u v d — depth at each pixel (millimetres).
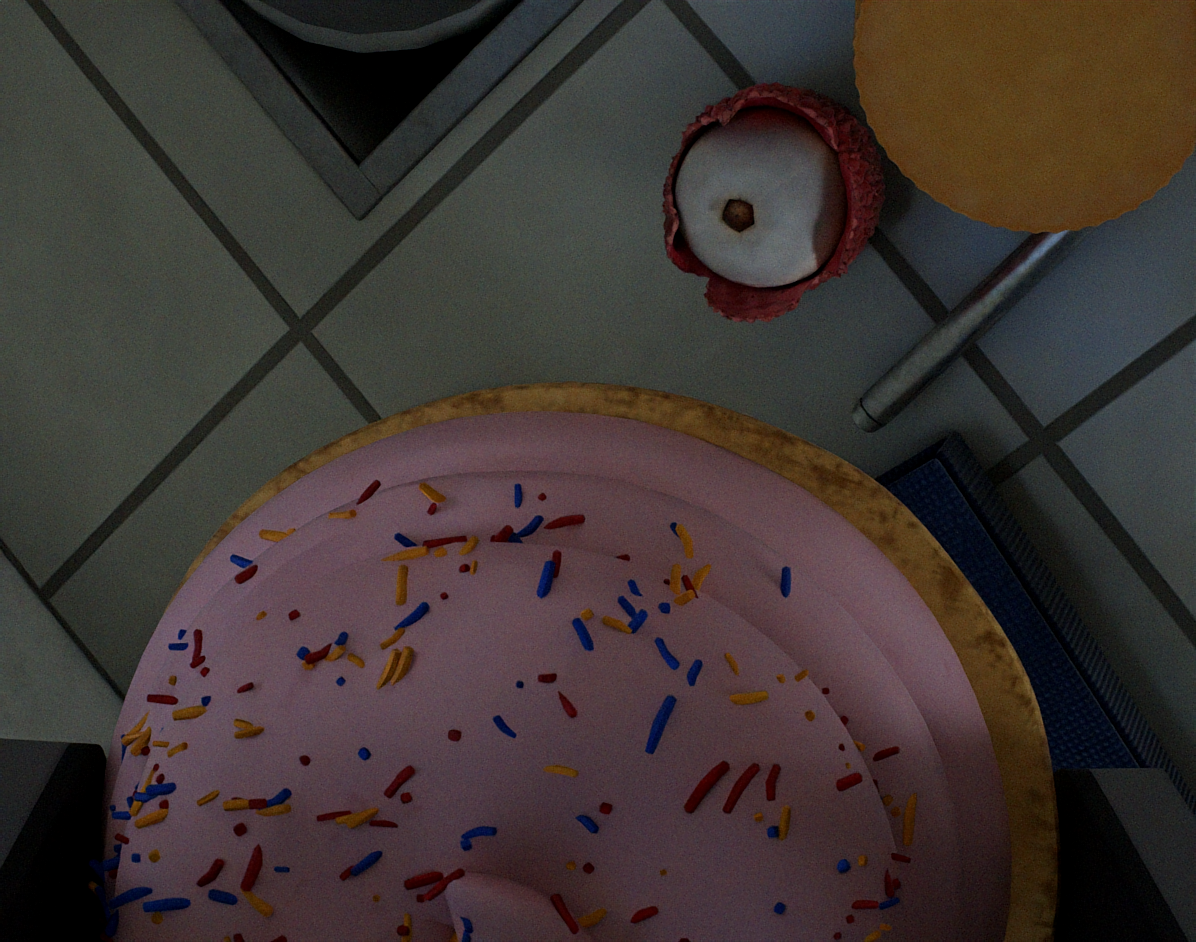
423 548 108
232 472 437
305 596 109
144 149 418
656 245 380
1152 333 348
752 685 105
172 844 105
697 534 112
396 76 432
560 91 377
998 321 359
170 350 433
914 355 355
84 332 441
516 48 376
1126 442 357
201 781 105
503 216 390
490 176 388
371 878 104
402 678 103
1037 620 356
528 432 119
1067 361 356
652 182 376
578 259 387
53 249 436
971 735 119
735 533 113
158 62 409
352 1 414
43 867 110
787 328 375
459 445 119
